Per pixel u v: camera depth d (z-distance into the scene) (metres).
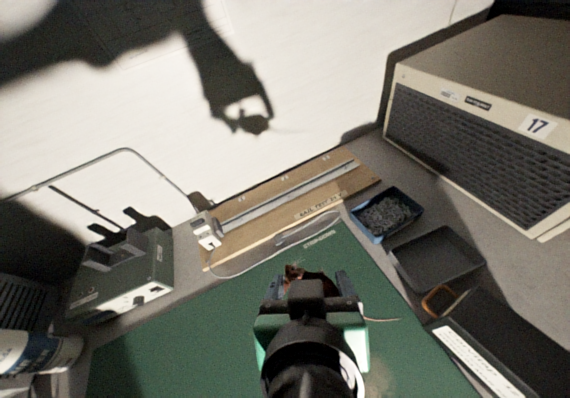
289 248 0.473
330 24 0.403
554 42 0.372
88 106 0.344
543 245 0.369
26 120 0.326
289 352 0.114
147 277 0.426
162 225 0.582
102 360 0.419
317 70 0.455
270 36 0.378
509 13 0.540
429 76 0.403
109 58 0.315
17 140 0.338
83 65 0.310
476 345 0.244
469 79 0.364
